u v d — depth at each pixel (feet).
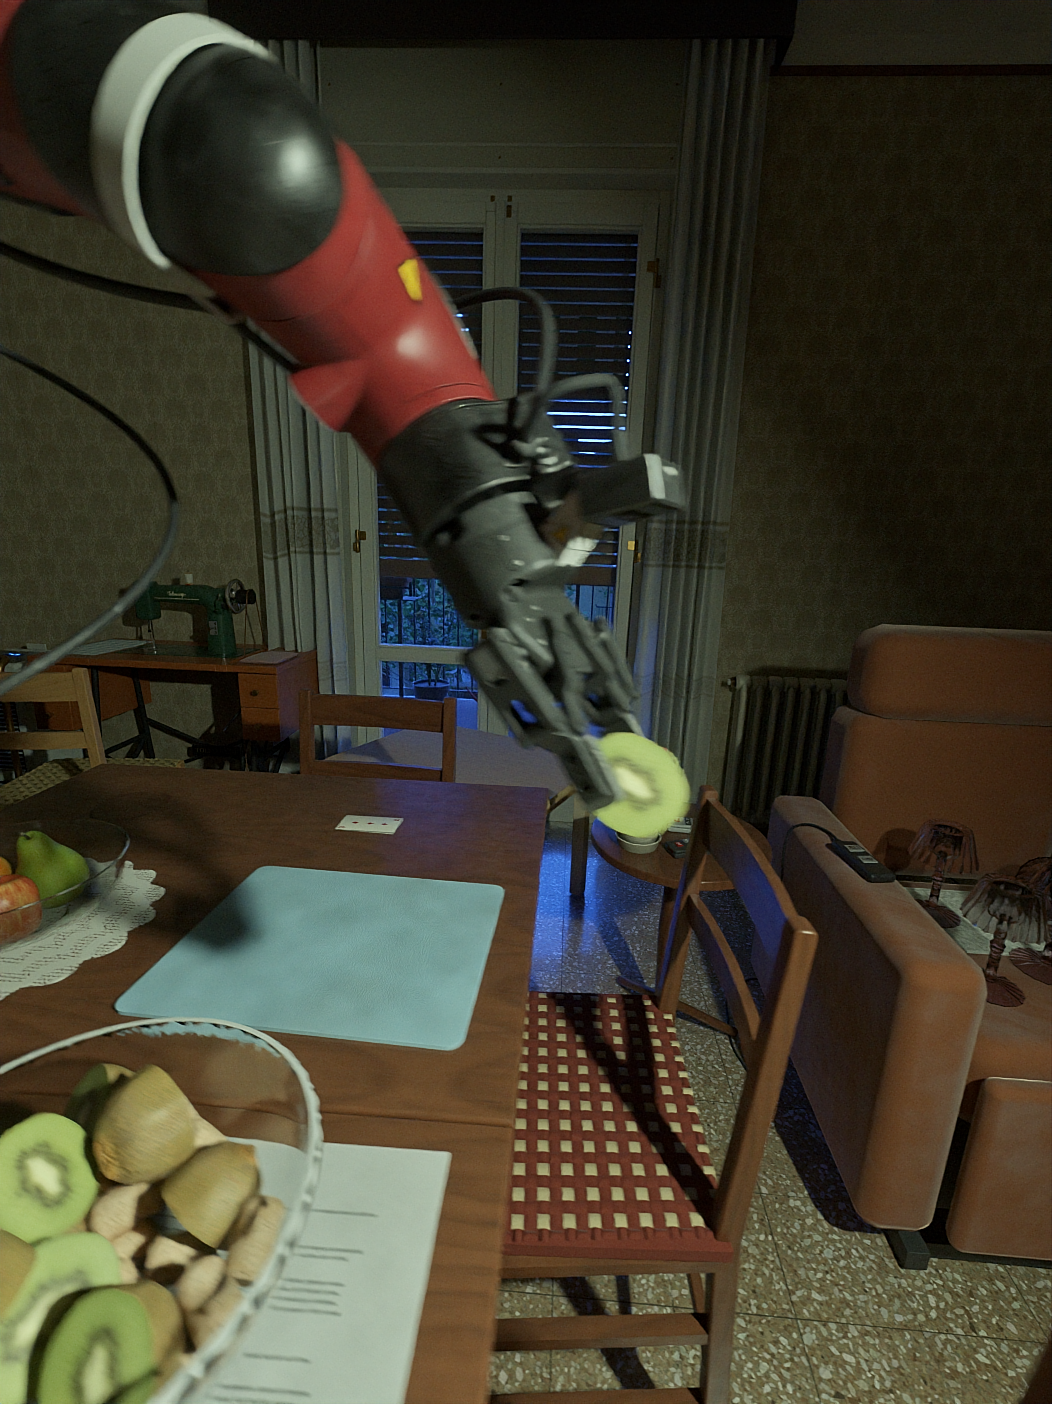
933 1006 3.047
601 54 6.605
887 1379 3.091
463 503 1.073
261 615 8.328
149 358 7.633
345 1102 1.653
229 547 8.134
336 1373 1.118
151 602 7.552
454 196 7.263
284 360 1.133
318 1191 1.425
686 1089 2.920
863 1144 3.406
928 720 4.709
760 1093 2.130
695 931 3.140
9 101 0.751
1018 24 6.297
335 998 2.004
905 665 4.501
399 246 0.982
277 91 0.742
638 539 8.067
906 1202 3.341
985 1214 3.229
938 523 7.559
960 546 7.608
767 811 8.250
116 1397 0.834
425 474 1.073
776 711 7.793
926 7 6.137
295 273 0.850
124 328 7.568
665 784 1.083
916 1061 3.131
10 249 1.009
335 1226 1.354
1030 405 7.197
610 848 4.565
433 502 1.075
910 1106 3.194
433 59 6.702
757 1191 3.968
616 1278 3.471
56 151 0.755
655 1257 2.269
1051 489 7.396
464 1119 1.623
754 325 7.164
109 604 8.415
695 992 5.720
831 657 8.021
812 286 7.037
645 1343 2.416
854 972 3.597
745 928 6.714
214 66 0.721
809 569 7.775
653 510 1.013
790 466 7.502
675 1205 2.412
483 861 2.919
